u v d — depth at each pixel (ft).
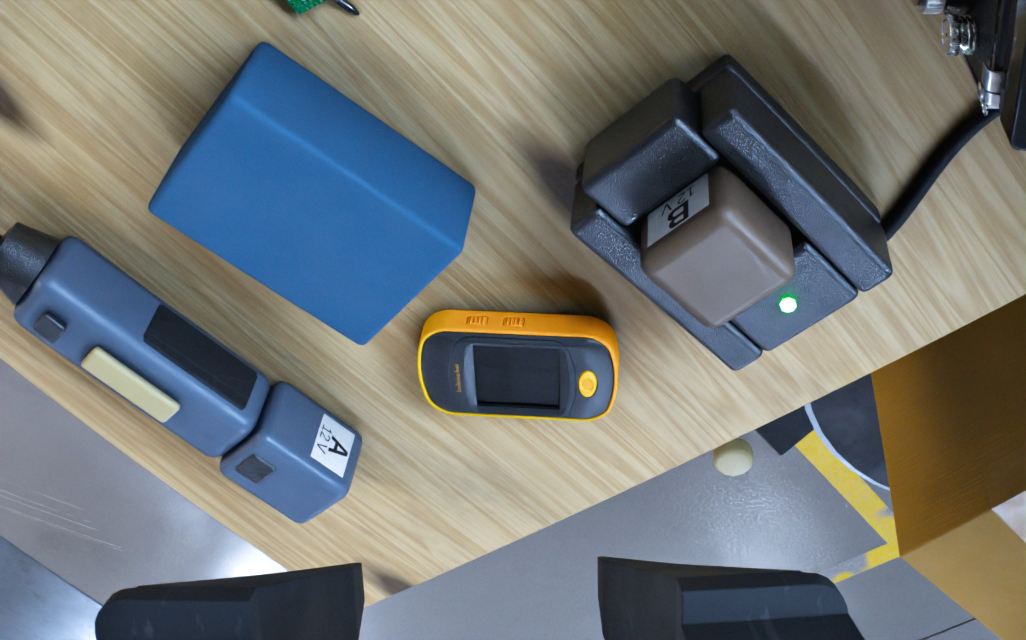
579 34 1.557
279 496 2.036
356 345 1.989
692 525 6.818
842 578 7.042
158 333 1.889
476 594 7.500
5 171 1.804
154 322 1.895
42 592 8.097
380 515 2.297
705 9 1.512
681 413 2.022
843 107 1.587
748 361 1.706
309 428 2.028
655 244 1.504
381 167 1.605
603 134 1.580
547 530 6.975
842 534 6.758
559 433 2.086
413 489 2.231
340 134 1.587
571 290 1.861
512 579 7.348
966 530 3.381
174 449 2.230
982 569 3.504
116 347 1.845
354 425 2.126
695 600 0.620
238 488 2.289
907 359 3.999
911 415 3.820
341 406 2.095
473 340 1.851
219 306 1.960
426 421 2.099
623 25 1.541
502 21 1.555
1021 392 3.477
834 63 1.543
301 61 1.625
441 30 1.573
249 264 1.674
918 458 3.677
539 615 7.594
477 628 7.772
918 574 6.964
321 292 1.696
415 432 2.122
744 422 2.023
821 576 0.632
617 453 2.106
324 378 2.051
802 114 1.603
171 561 7.648
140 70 1.655
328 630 0.767
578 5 1.528
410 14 1.560
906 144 1.615
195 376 1.905
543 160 1.701
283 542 2.395
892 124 1.596
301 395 2.057
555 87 1.617
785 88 1.578
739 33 1.530
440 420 2.094
